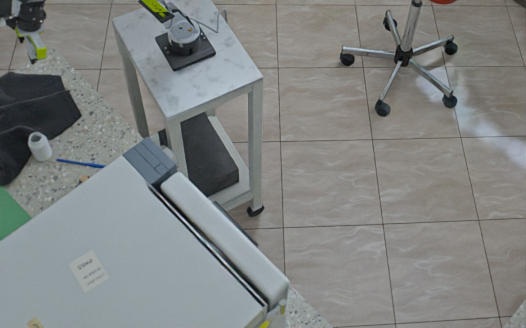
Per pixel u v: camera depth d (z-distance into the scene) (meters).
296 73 3.346
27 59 3.233
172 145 2.146
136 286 1.348
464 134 3.224
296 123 3.168
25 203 1.848
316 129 3.159
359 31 3.554
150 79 2.111
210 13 2.301
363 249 2.821
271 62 3.372
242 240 1.438
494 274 2.810
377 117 3.234
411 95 3.334
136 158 1.522
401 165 3.086
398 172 3.062
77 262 1.363
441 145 3.174
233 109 3.180
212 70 2.156
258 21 3.527
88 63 3.255
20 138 1.953
